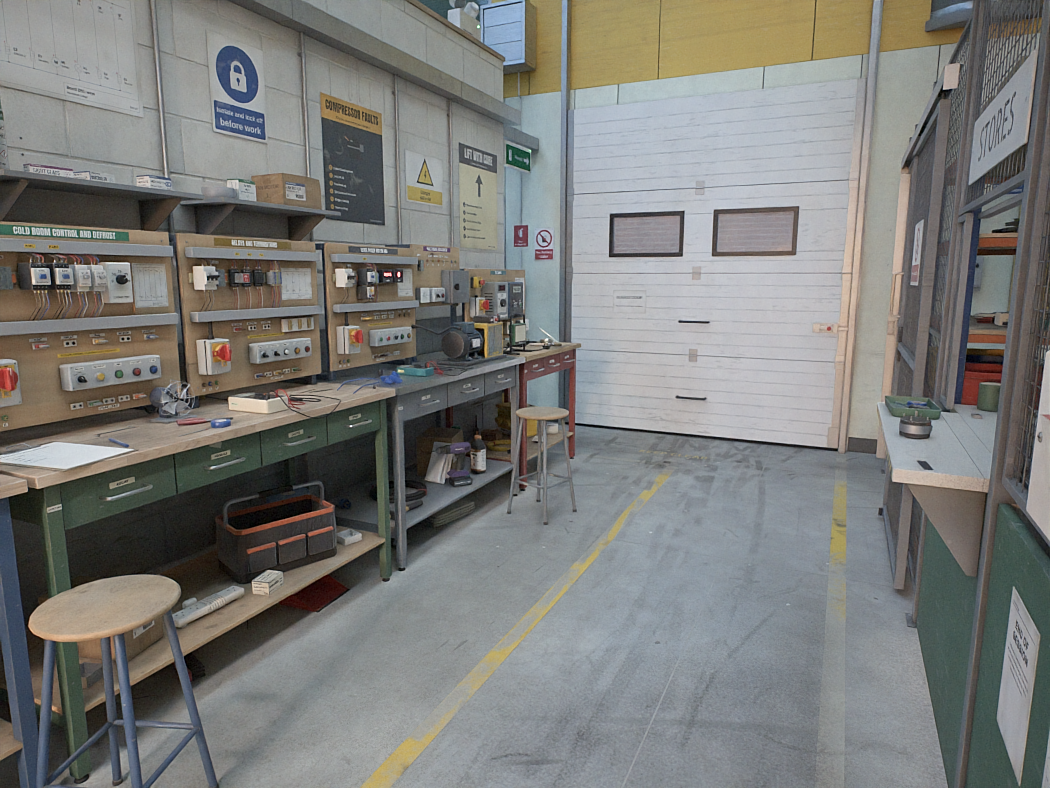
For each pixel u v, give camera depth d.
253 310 2.720
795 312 5.450
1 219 2.107
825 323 5.366
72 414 2.144
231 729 2.111
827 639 2.641
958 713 1.812
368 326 3.447
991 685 1.493
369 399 2.868
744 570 3.263
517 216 6.423
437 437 4.013
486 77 4.885
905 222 4.641
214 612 2.408
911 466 1.726
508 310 4.813
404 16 3.972
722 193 5.553
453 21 4.628
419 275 3.930
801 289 5.406
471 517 3.975
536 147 6.190
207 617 2.372
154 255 2.316
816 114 5.180
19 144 2.196
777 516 4.000
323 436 2.679
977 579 1.709
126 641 2.087
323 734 2.089
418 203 4.231
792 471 4.929
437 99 4.341
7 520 1.665
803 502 4.250
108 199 2.471
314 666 2.453
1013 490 1.440
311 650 2.558
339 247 3.211
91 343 2.183
